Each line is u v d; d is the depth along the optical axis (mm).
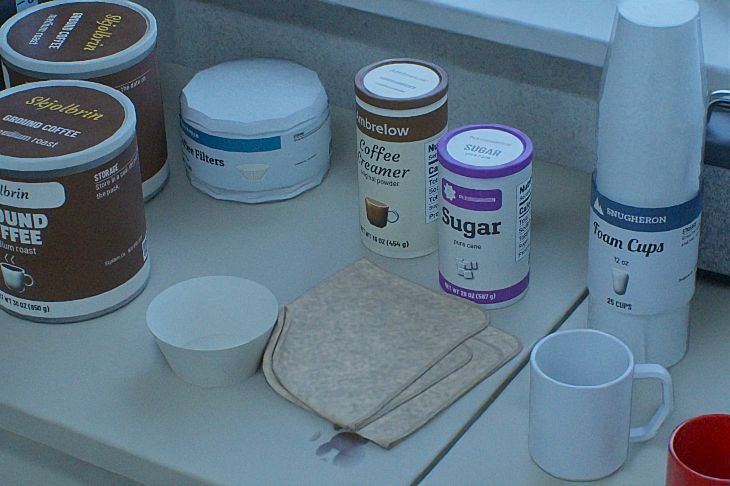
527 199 1642
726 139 1622
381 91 1685
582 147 1884
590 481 1470
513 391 1575
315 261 1759
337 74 2013
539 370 1438
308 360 1605
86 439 1546
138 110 1806
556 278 1722
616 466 1471
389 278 1721
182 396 1582
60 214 1620
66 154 1601
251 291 1639
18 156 1600
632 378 1446
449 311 1671
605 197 1512
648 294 1539
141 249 1704
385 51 1962
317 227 1811
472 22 1808
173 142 1967
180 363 1576
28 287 1663
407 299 1689
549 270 1734
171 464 1505
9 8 1853
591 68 1832
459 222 1637
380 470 1490
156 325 1612
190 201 1861
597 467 1460
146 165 1842
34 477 1649
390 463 1497
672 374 1589
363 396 1558
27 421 1579
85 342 1655
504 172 1603
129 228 1673
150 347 1646
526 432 1526
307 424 1544
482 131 1661
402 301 1683
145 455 1516
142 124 1817
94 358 1634
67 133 1633
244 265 1757
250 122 1803
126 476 1540
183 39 2112
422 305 1680
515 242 1650
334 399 1555
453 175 1617
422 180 1715
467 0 1825
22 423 1584
